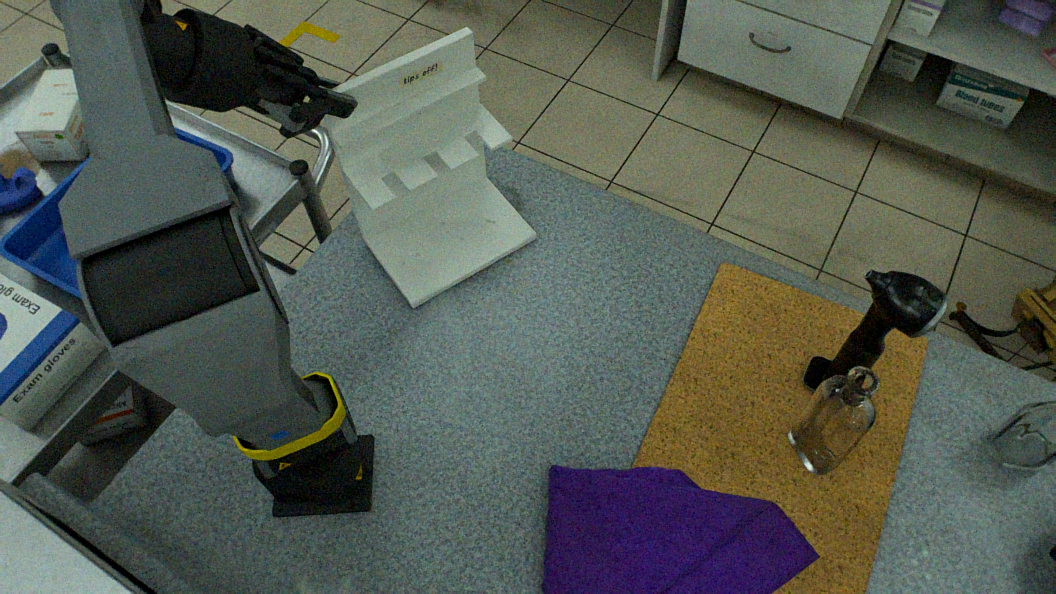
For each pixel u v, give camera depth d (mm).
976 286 1935
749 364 819
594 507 731
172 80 596
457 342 845
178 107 1085
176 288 376
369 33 2507
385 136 806
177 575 623
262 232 988
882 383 804
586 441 780
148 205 387
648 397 805
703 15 2080
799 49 2004
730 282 876
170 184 394
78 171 986
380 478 762
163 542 731
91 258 391
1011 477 750
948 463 759
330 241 923
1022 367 1772
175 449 782
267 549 726
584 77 2374
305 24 2538
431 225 918
